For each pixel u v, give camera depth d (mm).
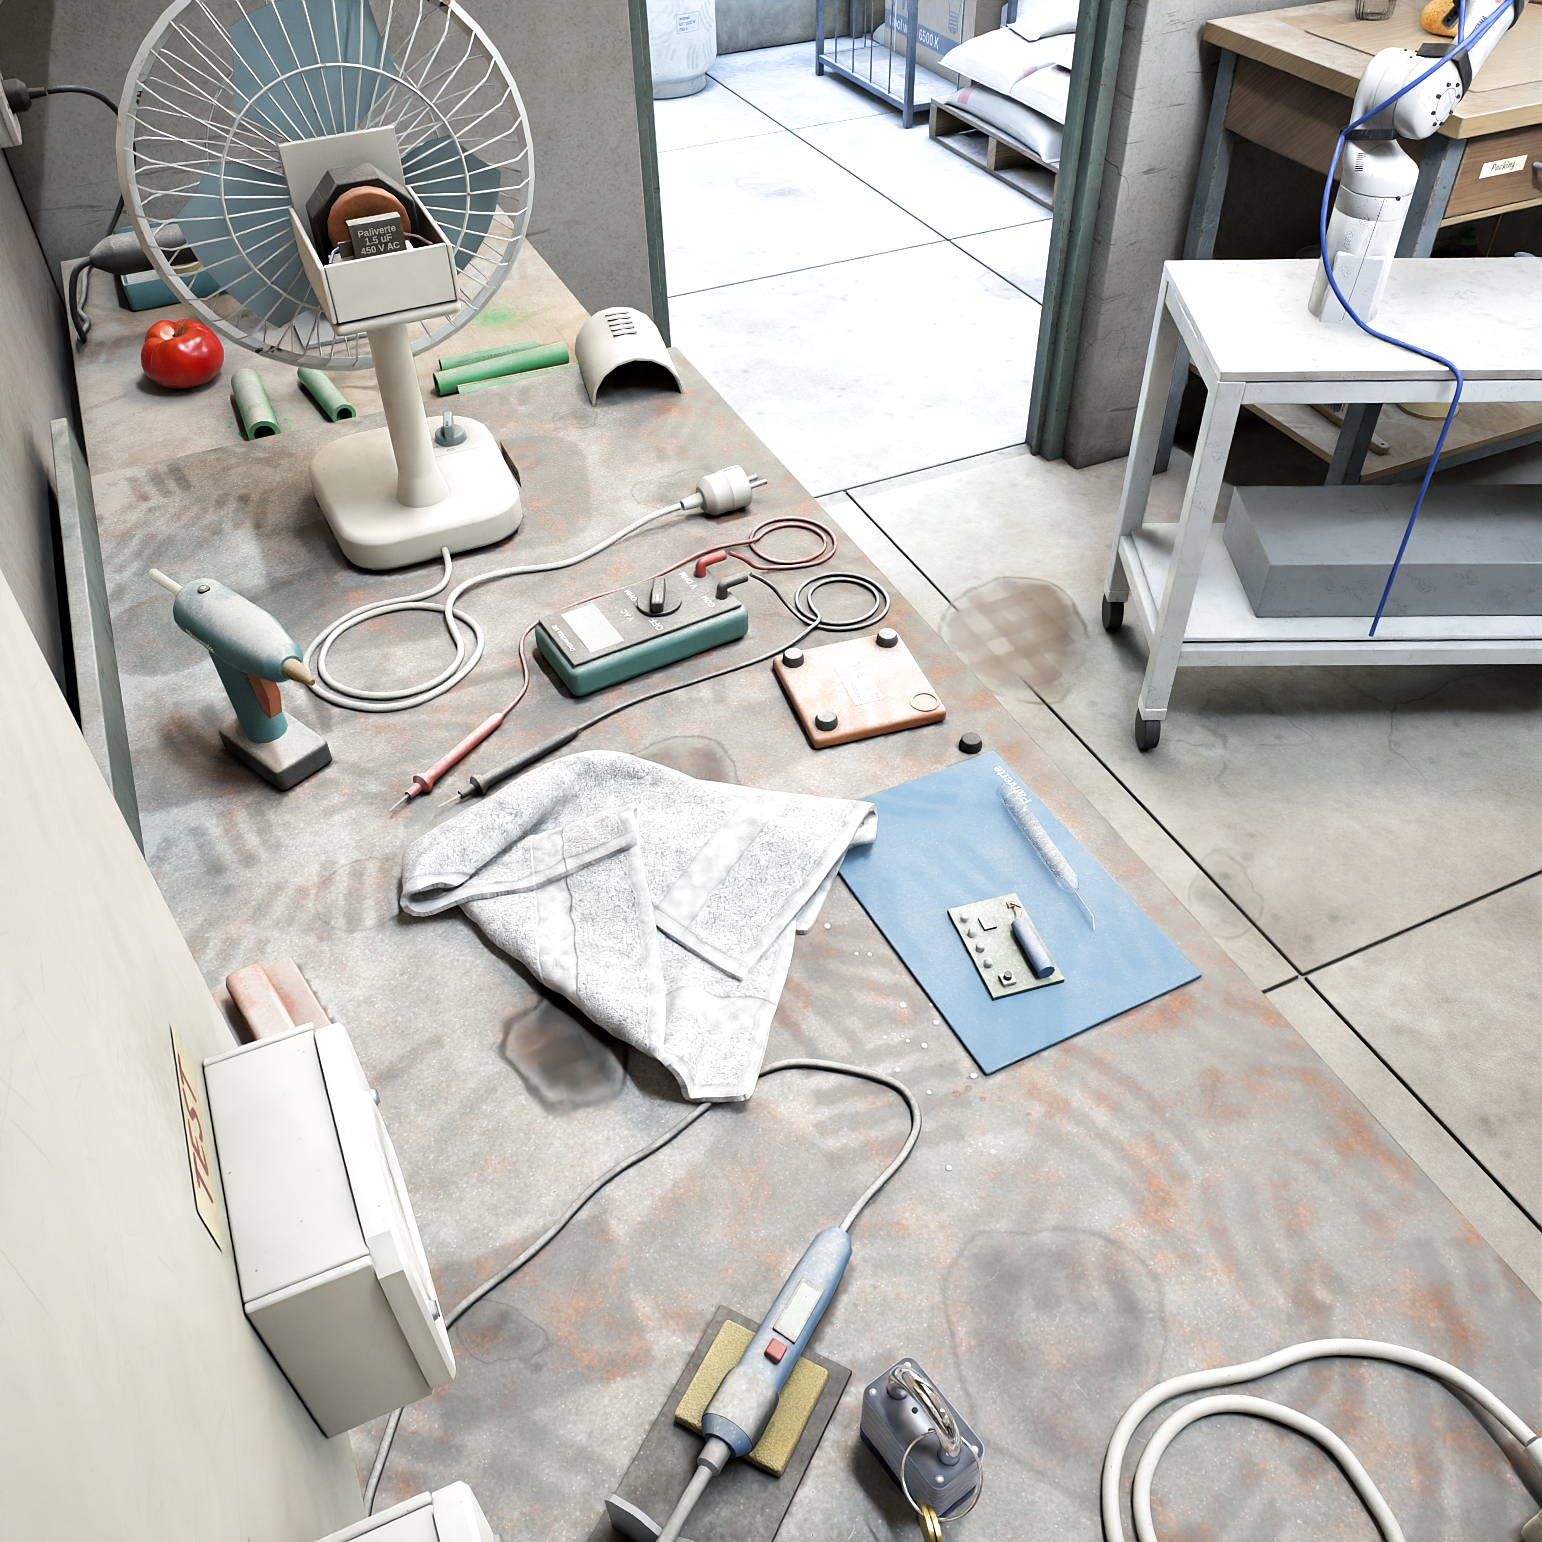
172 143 1757
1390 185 1689
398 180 990
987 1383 610
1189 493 1872
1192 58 2319
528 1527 570
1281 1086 722
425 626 1043
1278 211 2615
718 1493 574
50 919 264
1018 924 789
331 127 994
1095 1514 568
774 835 821
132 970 326
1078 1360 617
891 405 3055
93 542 1100
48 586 1038
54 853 284
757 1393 570
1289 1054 737
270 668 821
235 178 948
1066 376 2728
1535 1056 1736
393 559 1085
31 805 278
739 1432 559
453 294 939
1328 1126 703
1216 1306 634
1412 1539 558
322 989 785
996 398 3069
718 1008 761
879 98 4698
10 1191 192
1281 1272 645
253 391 1401
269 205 1013
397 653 1019
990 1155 696
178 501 1188
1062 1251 656
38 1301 188
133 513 1176
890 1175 681
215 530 1152
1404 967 1848
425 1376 375
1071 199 2505
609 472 1207
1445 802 2082
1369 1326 625
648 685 984
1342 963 1855
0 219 1451
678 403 1300
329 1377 358
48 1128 219
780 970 777
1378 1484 574
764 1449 579
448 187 1051
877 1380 568
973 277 3564
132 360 1532
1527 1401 598
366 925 820
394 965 797
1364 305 1794
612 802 855
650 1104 723
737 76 4925
